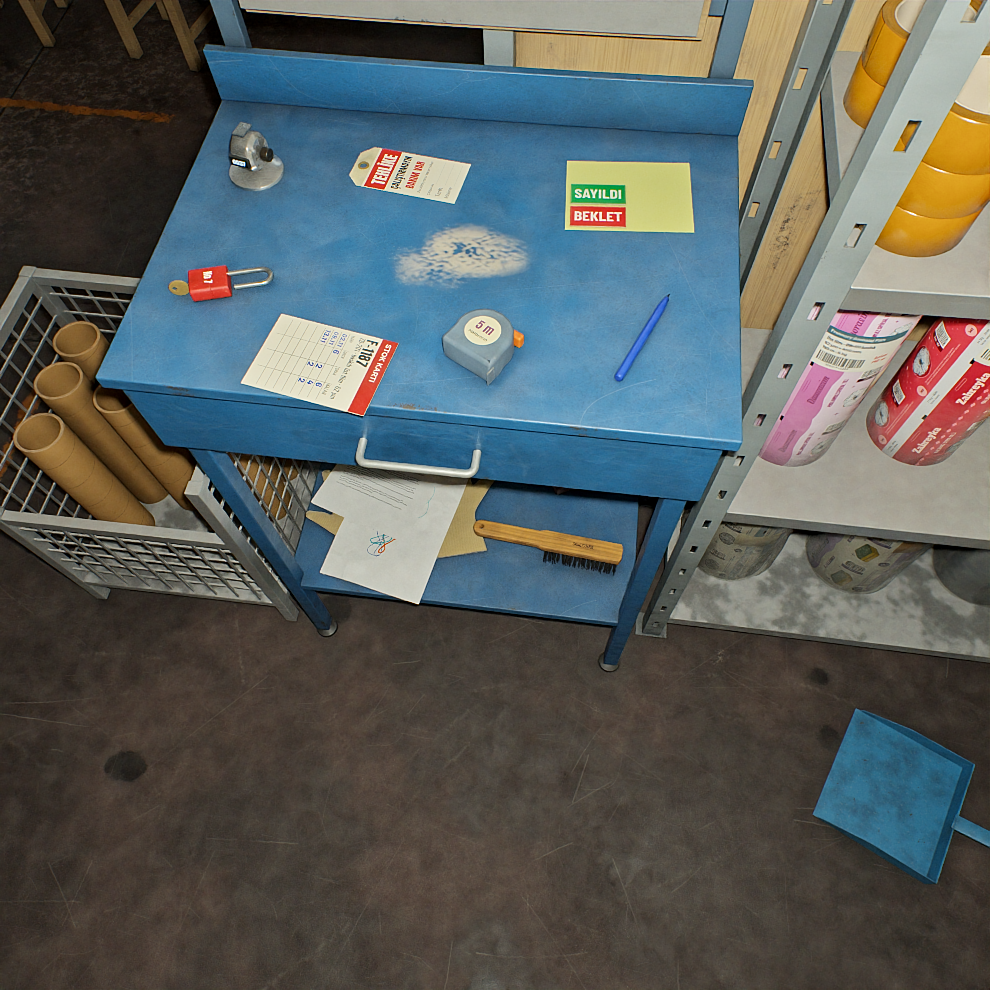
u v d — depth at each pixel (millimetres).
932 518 1180
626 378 849
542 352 869
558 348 871
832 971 1435
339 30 2848
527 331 884
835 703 1661
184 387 857
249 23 2875
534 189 995
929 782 1583
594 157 1021
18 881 1534
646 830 1549
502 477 961
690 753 1617
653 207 974
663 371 853
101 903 1512
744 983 1428
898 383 1157
